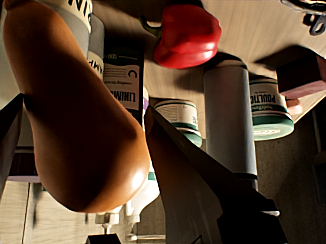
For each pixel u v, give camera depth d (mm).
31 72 137
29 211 535
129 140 161
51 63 136
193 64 404
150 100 717
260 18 425
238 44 488
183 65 400
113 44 467
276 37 470
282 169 1725
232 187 121
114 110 159
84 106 147
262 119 568
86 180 151
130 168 159
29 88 141
